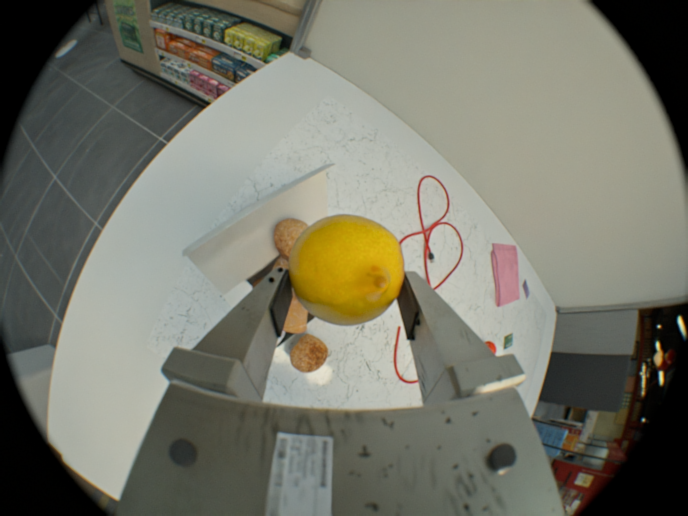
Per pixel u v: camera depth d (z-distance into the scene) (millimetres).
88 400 178
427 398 67
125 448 186
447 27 293
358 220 100
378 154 524
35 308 420
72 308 205
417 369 85
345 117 506
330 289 87
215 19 473
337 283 86
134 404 230
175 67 718
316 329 397
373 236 92
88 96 645
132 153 835
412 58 405
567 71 210
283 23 441
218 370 53
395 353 447
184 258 325
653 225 242
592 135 275
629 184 261
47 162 508
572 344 1103
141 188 301
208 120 370
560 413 2996
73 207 638
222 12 506
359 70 497
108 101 739
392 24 340
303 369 328
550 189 489
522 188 558
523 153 463
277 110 437
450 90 436
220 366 55
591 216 438
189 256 201
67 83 502
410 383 450
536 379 770
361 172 493
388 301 94
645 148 160
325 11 353
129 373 242
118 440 185
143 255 293
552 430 1086
